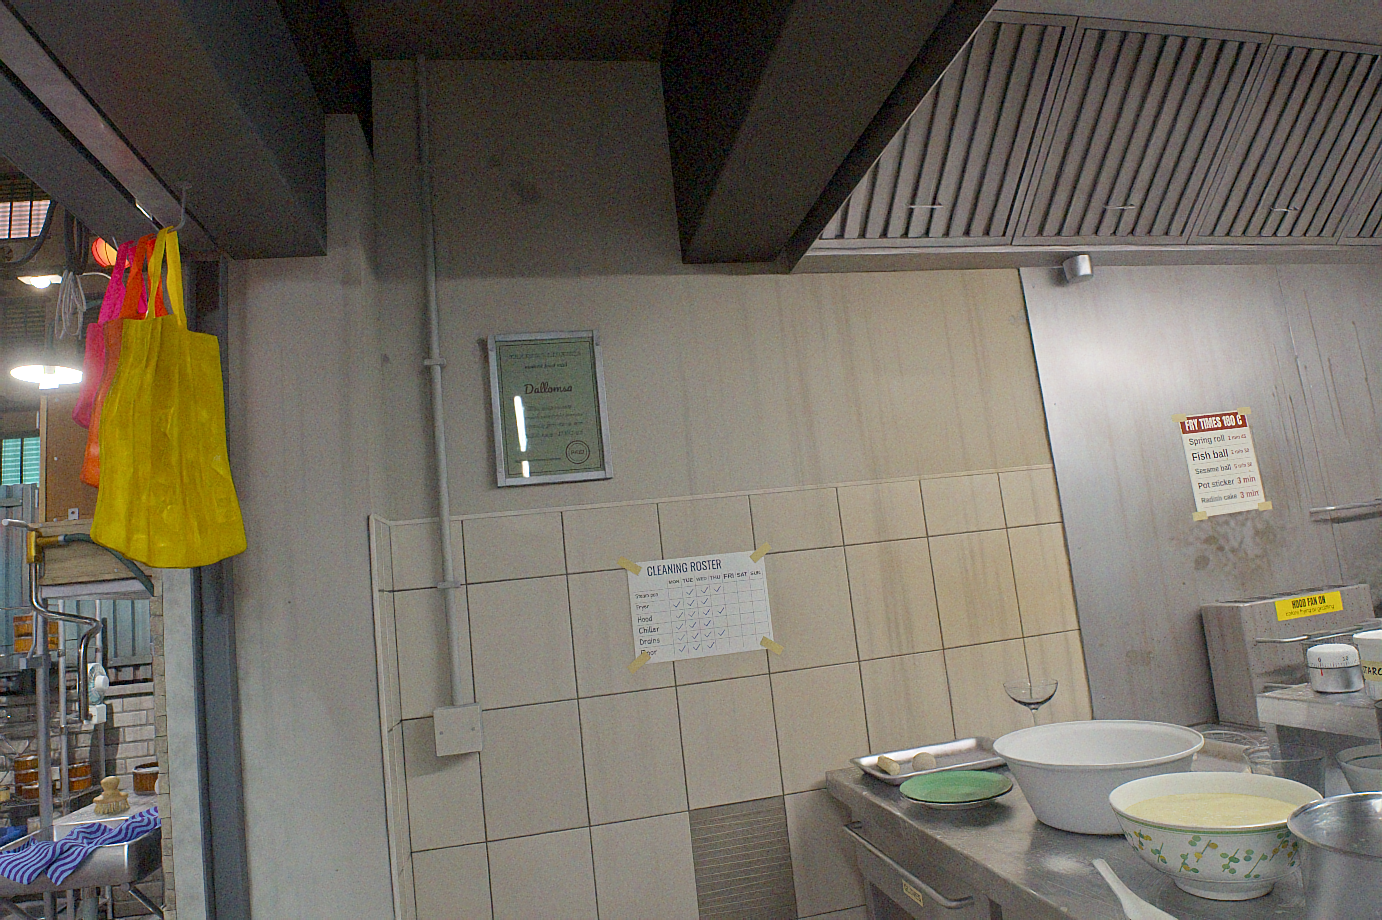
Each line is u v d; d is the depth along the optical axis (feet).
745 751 5.501
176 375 3.761
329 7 4.767
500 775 5.192
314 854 4.393
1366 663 3.274
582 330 5.724
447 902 5.007
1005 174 5.748
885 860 4.443
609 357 5.778
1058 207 5.983
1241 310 6.849
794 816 5.490
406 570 5.293
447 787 5.121
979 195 5.808
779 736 5.559
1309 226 7.208
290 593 4.595
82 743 12.332
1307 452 6.739
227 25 3.306
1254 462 6.609
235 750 4.330
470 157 5.833
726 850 5.383
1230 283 6.874
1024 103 5.476
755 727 5.540
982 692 5.879
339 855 4.416
